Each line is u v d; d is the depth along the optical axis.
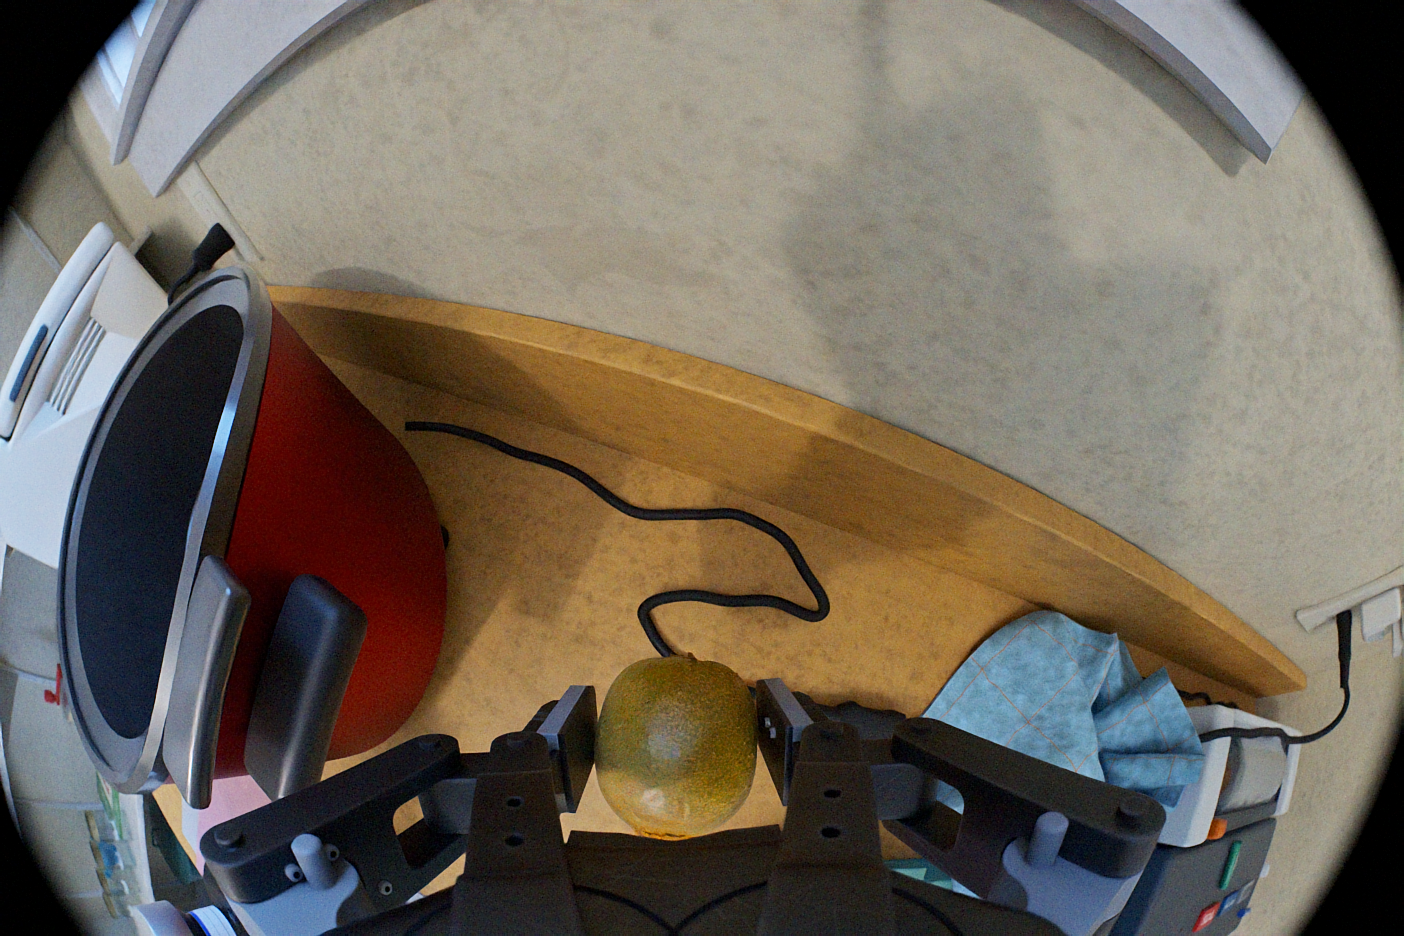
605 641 0.224
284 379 0.104
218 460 0.067
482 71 0.075
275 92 0.063
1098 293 0.074
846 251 0.109
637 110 0.085
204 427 0.188
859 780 0.050
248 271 0.102
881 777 0.067
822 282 0.123
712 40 0.061
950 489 0.162
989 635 0.220
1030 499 0.156
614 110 0.087
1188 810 0.084
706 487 0.256
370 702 0.143
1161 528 0.128
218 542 0.065
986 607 0.227
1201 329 0.055
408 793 0.053
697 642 0.224
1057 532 0.151
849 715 0.194
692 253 0.132
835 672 0.217
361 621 0.098
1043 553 0.169
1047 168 0.055
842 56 0.056
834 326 0.139
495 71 0.075
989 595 0.229
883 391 0.157
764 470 0.216
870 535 0.235
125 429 0.114
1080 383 0.103
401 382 0.291
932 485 0.166
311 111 0.080
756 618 0.228
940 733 0.067
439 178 0.121
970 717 0.196
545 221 0.135
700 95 0.077
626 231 0.131
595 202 0.122
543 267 0.160
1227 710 0.095
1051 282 0.081
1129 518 0.138
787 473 0.209
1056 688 0.169
